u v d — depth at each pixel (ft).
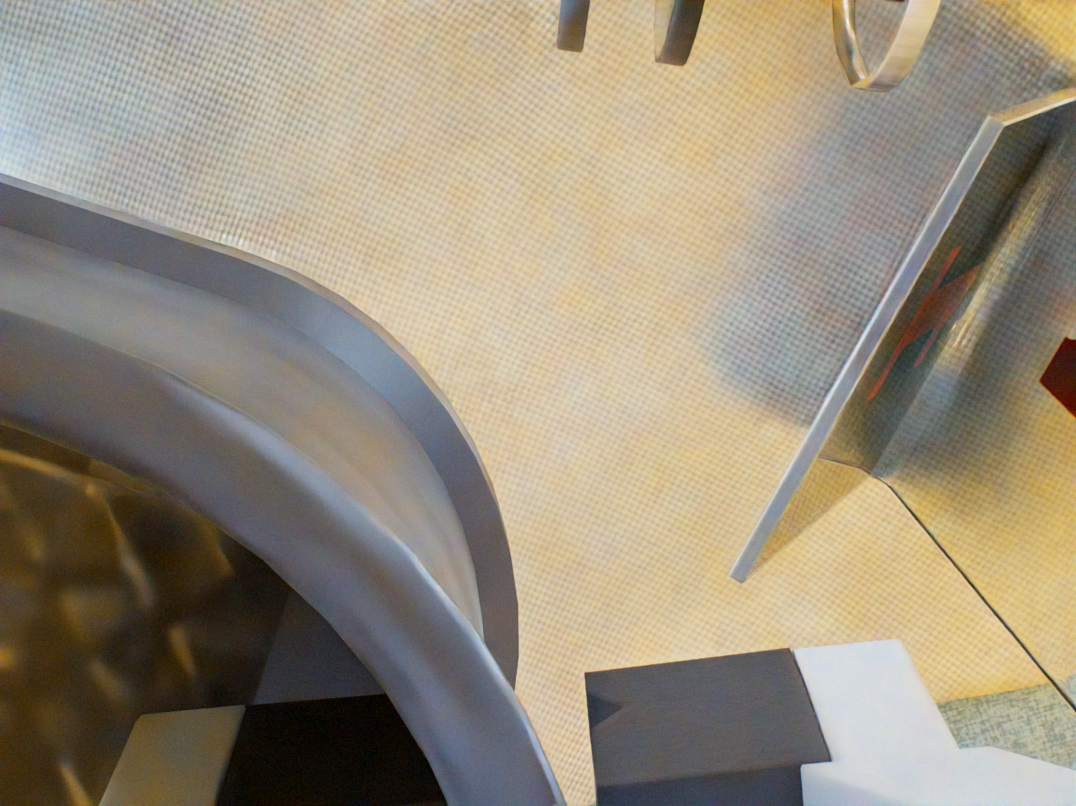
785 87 1.428
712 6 1.412
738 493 1.526
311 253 1.477
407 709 0.265
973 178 1.173
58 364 0.259
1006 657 1.558
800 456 1.233
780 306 1.479
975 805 0.284
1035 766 0.296
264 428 0.264
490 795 0.265
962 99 1.428
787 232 1.462
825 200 1.453
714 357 1.490
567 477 1.525
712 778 0.308
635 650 1.569
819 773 0.303
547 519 1.537
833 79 1.426
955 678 1.566
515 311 1.484
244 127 1.449
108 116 1.450
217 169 1.460
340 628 0.265
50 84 1.444
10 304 0.362
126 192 1.467
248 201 1.466
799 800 0.309
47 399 0.258
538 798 0.266
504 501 1.533
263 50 1.431
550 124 1.439
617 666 1.574
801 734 0.318
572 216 1.458
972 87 1.425
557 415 1.509
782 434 1.508
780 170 1.447
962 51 1.417
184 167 1.460
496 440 1.518
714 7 1.412
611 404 1.502
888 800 0.291
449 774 0.266
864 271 1.469
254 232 1.474
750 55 1.422
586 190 1.452
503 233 1.466
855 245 1.463
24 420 0.260
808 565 1.543
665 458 1.515
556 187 1.452
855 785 0.297
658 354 1.491
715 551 1.540
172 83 1.441
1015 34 1.412
